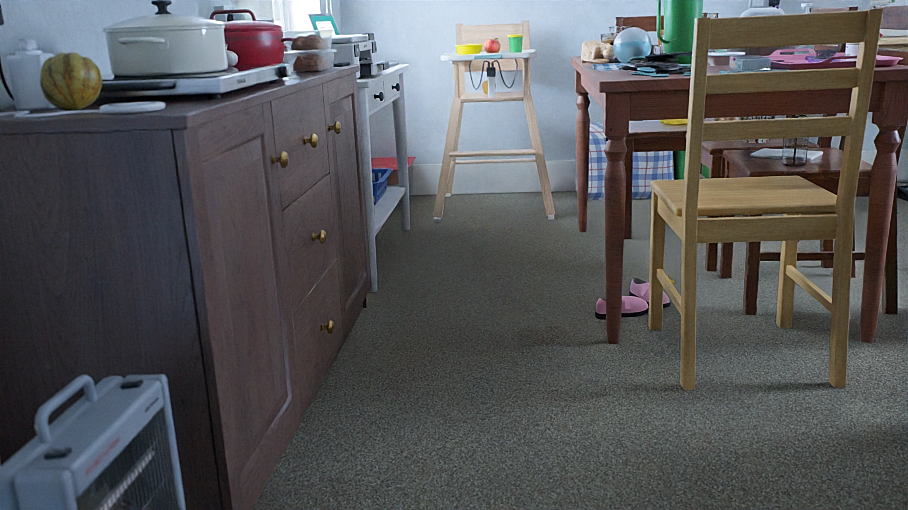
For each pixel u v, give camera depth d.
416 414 2.028
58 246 1.353
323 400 2.127
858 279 2.871
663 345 2.379
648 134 3.373
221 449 1.435
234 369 1.493
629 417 1.967
